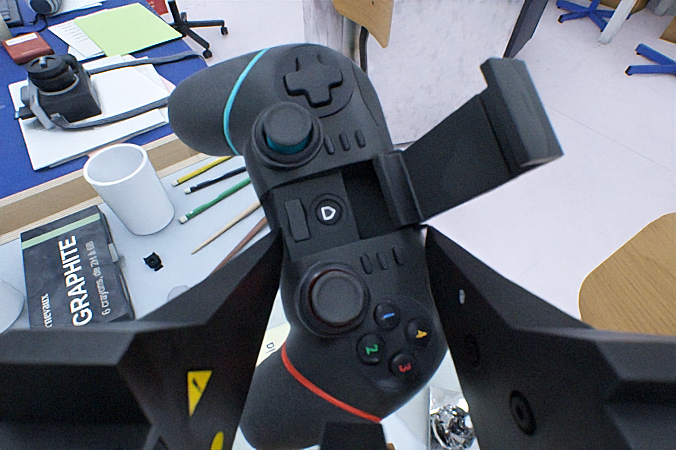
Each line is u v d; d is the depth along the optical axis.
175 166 0.555
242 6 2.781
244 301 0.094
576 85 2.027
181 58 0.749
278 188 0.129
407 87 1.441
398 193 0.123
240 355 0.095
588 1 2.714
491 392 0.081
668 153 1.666
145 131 0.604
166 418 0.063
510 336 0.071
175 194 0.516
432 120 1.625
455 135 0.106
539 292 1.243
